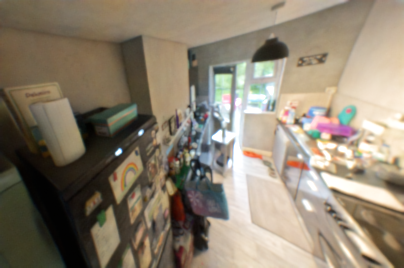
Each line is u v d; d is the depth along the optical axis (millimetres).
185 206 1849
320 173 1591
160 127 1624
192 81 2954
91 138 705
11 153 762
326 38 2237
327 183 1466
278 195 2331
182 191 1690
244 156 3243
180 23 1080
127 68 1443
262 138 3088
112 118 656
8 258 403
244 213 2142
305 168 1840
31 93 617
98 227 513
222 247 1822
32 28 769
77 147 545
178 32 1382
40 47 837
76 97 1022
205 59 3225
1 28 721
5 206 385
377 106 1792
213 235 1942
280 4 1182
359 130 1792
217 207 1413
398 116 1619
